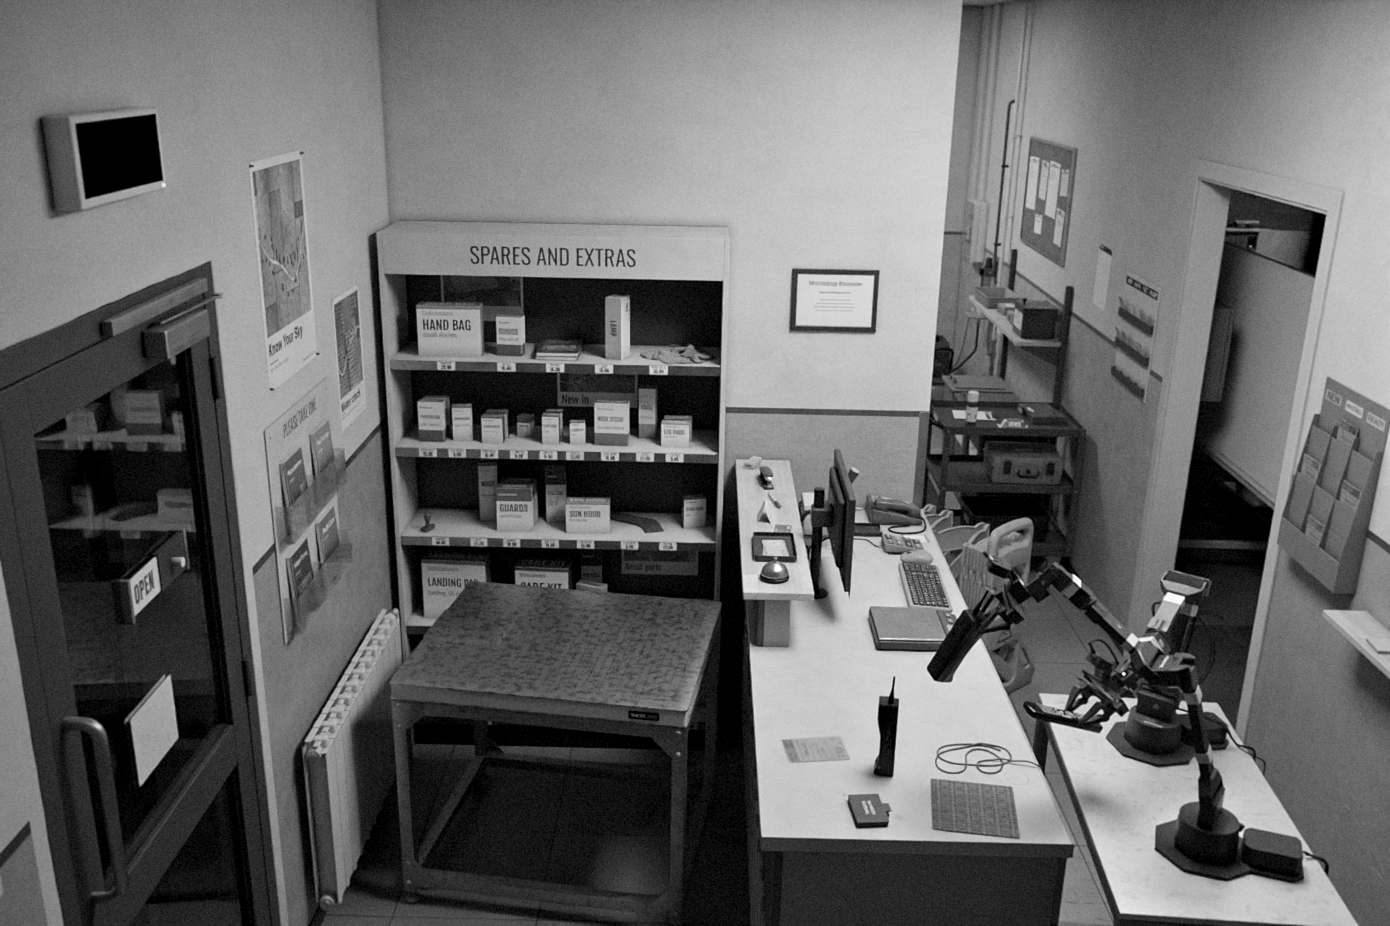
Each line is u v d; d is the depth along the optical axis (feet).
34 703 7.110
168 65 8.668
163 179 8.238
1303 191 13.179
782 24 14.009
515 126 14.402
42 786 7.216
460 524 15.309
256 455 10.539
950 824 9.316
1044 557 22.165
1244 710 14.331
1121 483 18.825
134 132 7.805
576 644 12.952
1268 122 14.128
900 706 10.999
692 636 13.177
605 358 14.470
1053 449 21.192
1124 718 10.739
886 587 13.426
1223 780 9.848
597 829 14.250
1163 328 17.234
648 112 14.332
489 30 14.072
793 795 9.660
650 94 14.269
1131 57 18.788
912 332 15.107
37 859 7.166
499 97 14.302
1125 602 18.535
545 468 15.264
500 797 14.818
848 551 12.226
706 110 14.316
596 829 14.250
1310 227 30.638
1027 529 16.677
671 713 11.738
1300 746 13.064
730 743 16.059
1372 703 11.688
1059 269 22.386
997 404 21.712
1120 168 19.182
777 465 15.369
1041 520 21.051
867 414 15.443
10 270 6.758
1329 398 12.585
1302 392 13.105
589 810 14.600
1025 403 21.700
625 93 14.269
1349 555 11.909
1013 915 9.344
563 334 15.105
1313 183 13.046
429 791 14.910
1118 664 9.548
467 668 12.413
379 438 14.525
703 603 13.961
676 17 14.001
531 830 14.210
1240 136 14.866
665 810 14.630
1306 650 12.980
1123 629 8.922
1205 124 15.925
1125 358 18.708
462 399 15.383
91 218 7.633
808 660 11.794
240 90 10.004
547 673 12.345
